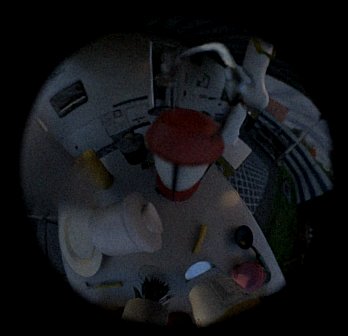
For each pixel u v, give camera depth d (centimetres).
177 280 7.3
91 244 8.1
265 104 14.7
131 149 17.7
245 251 10.1
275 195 89.2
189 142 5.6
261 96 13.4
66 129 45.2
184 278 7.7
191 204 18.6
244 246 10.5
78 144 78.3
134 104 104.4
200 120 5.9
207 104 180.4
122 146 17.8
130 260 9.2
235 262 8.8
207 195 20.0
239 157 37.9
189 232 14.8
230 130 37.4
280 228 48.7
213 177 23.2
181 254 11.7
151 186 20.4
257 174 116.0
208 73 95.3
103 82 43.0
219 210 17.8
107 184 17.4
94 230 5.5
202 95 148.0
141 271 8.0
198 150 5.8
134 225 6.7
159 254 11.3
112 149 124.2
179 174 8.8
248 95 17.7
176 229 15.1
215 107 201.5
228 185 21.9
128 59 33.5
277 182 108.9
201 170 9.0
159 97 203.0
